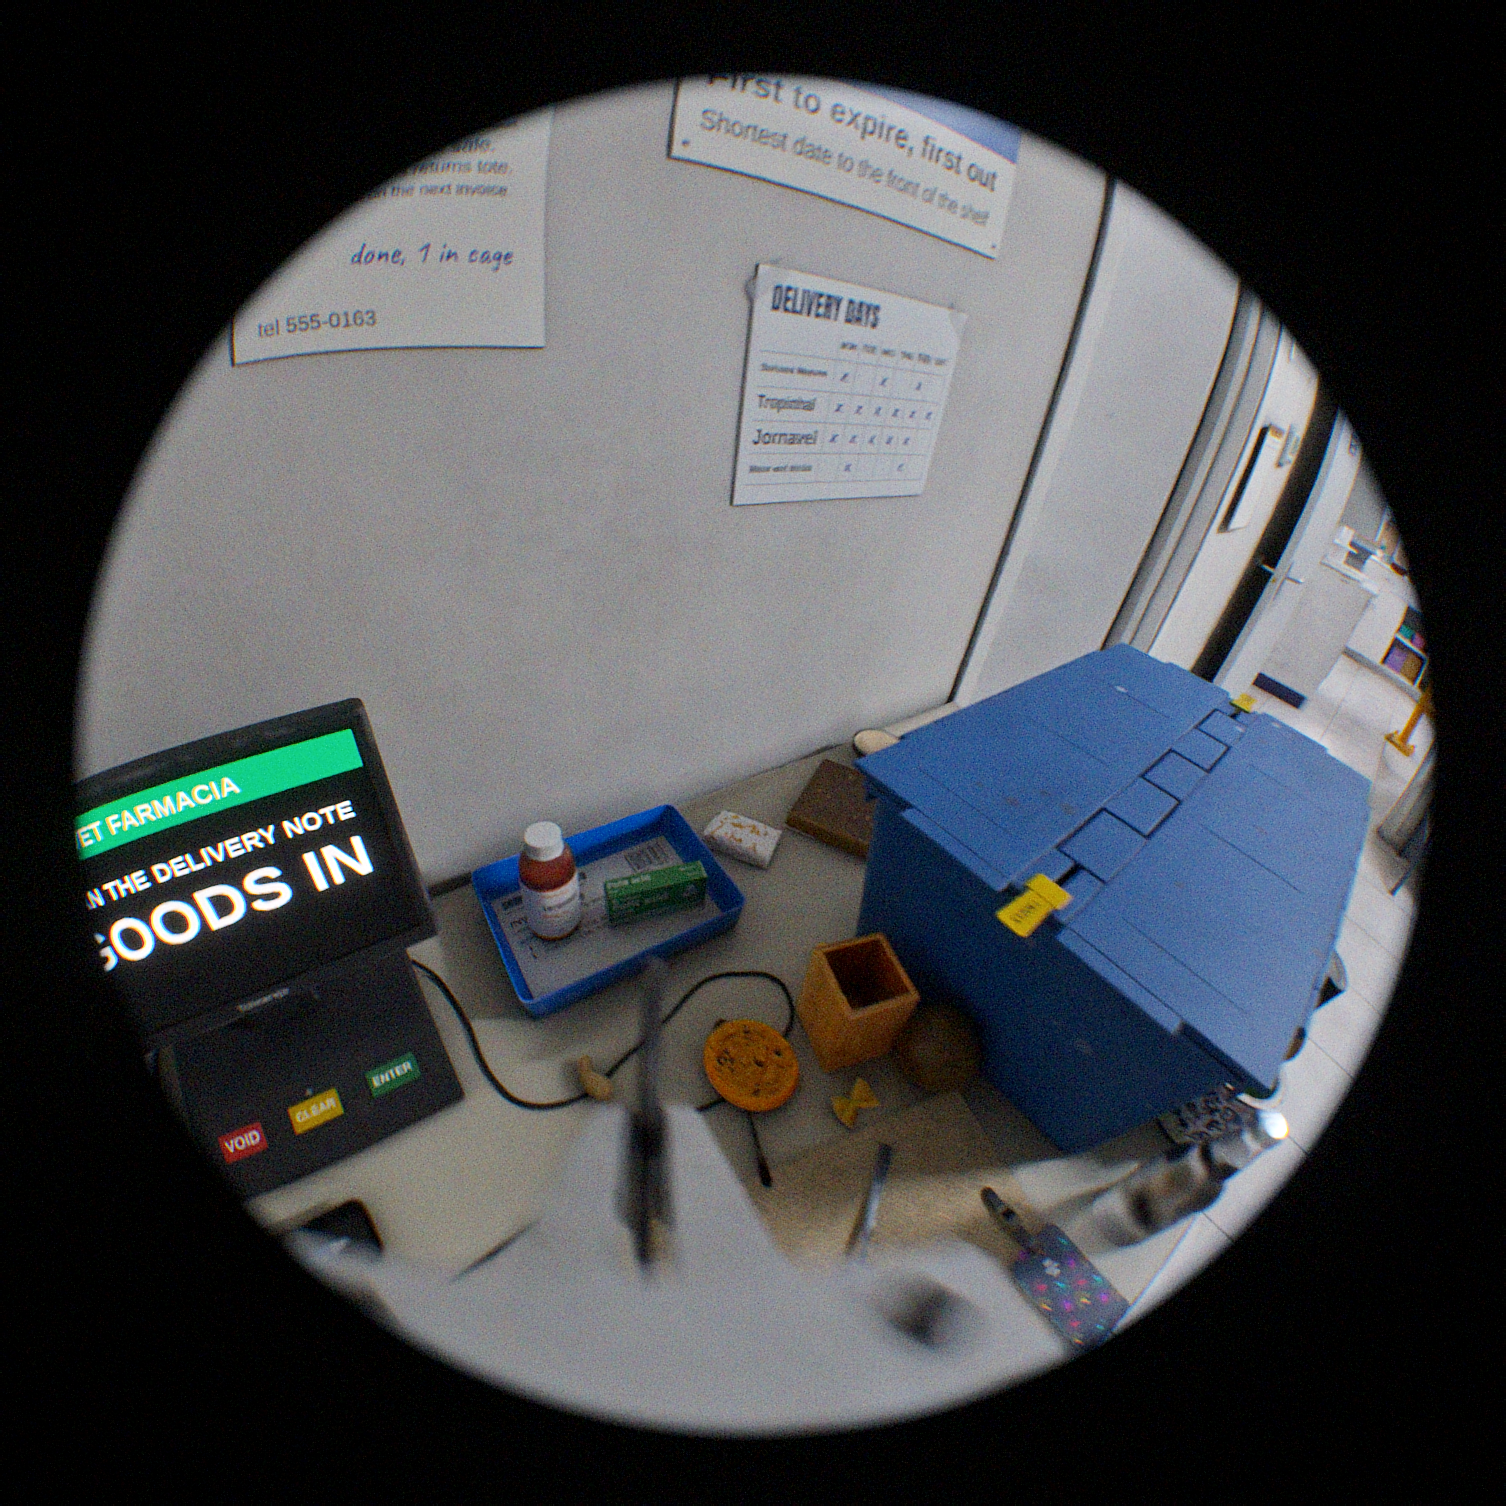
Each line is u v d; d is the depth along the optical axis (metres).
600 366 0.440
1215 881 0.417
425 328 0.354
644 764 0.719
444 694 0.517
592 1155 0.102
